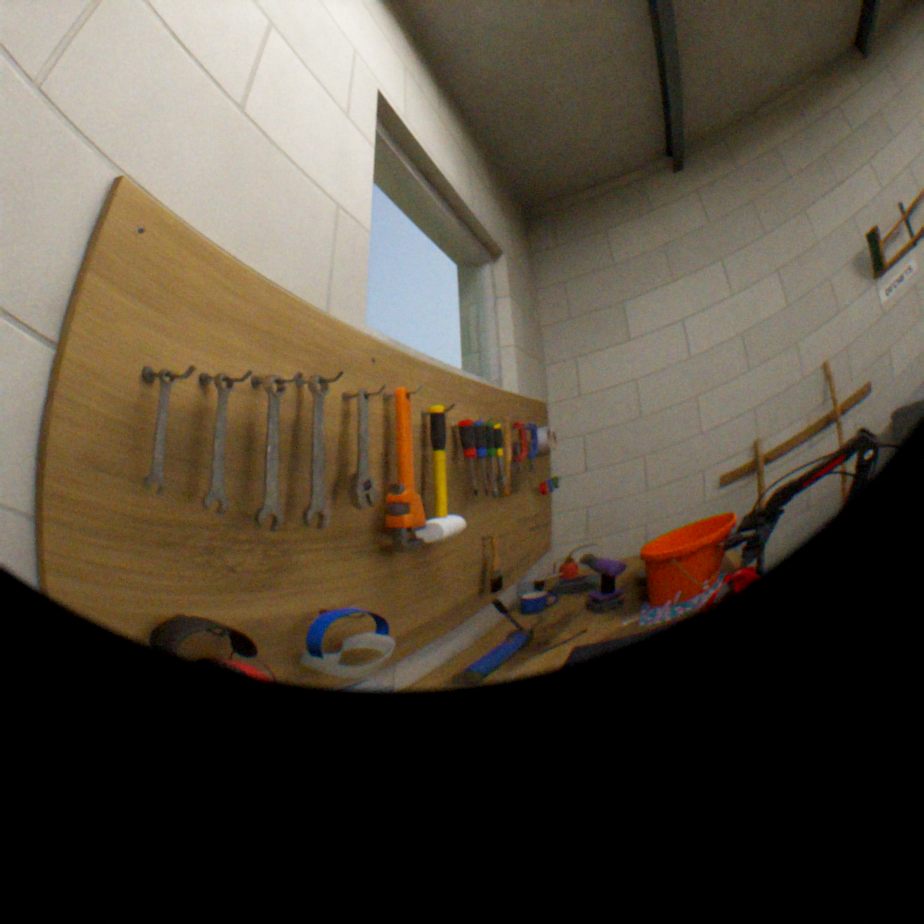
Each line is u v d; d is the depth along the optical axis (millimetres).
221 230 514
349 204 817
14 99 324
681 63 1752
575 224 2139
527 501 795
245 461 312
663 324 1481
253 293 482
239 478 288
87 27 443
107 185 392
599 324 1662
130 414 249
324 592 198
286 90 783
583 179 2202
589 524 819
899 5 1485
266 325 471
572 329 1713
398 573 301
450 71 1786
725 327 1274
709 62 1748
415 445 574
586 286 1849
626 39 1684
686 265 1630
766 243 1427
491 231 1611
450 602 279
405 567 322
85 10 447
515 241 1913
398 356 684
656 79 1804
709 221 1714
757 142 1818
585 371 1510
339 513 345
